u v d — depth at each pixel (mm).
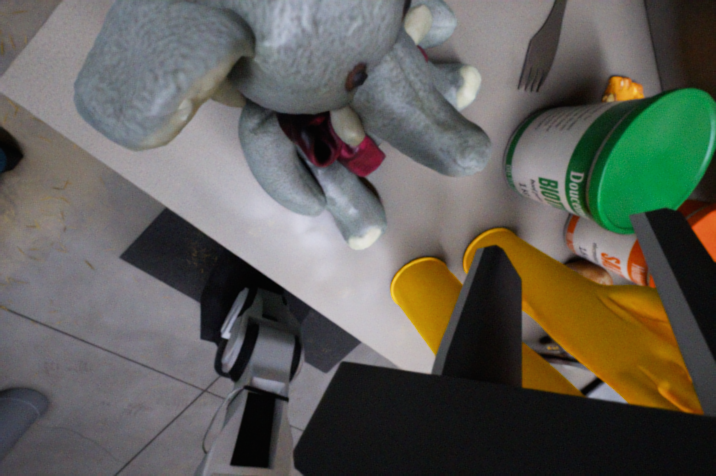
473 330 69
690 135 228
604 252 352
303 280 333
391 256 350
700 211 280
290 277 327
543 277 286
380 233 283
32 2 793
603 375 210
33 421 1215
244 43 78
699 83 317
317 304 351
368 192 278
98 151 236
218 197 273
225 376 1024
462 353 64
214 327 1143
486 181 341
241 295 979
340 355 1600
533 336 488
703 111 222
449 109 129
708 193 404
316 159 163
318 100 109
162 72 68
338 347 1573
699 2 270
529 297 283
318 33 87
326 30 87
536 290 281
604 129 227
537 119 303
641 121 211
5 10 786
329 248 325
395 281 359
